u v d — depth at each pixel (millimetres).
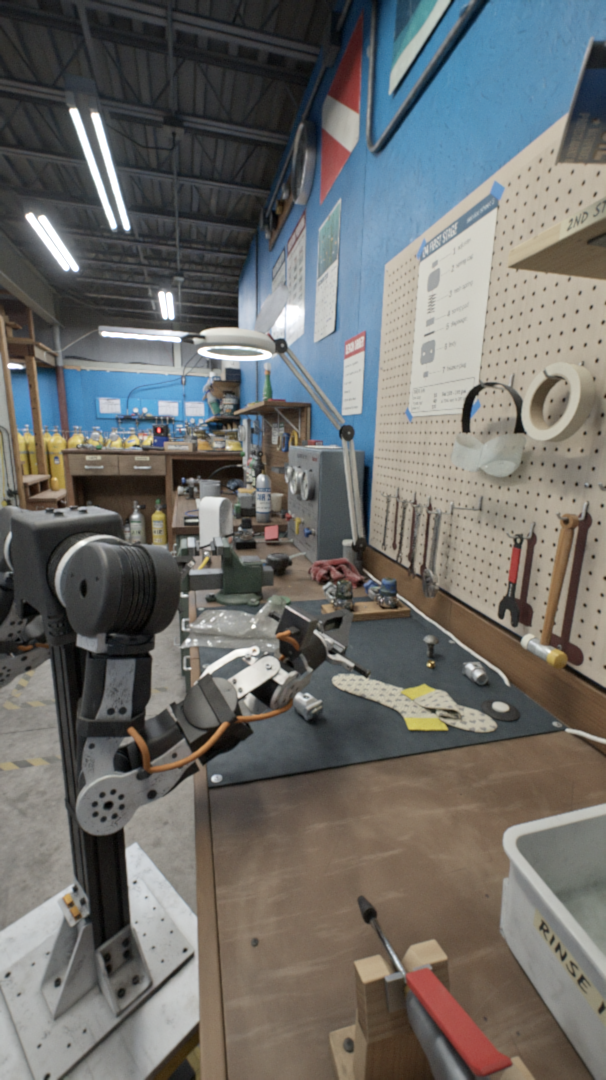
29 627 788
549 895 357
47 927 833
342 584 1122
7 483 4952
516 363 825
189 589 1211
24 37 2369
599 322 660
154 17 1837
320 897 458
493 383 811
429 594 1058
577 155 404
